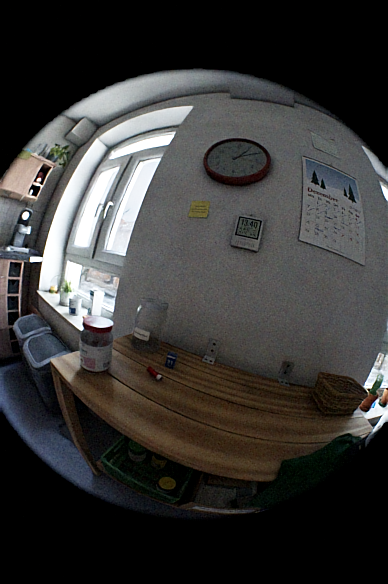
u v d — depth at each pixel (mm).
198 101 538
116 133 867
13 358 667
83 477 223
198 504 187
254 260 492
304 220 429
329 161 367
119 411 207
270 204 469
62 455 288
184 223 562
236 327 510
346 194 360
